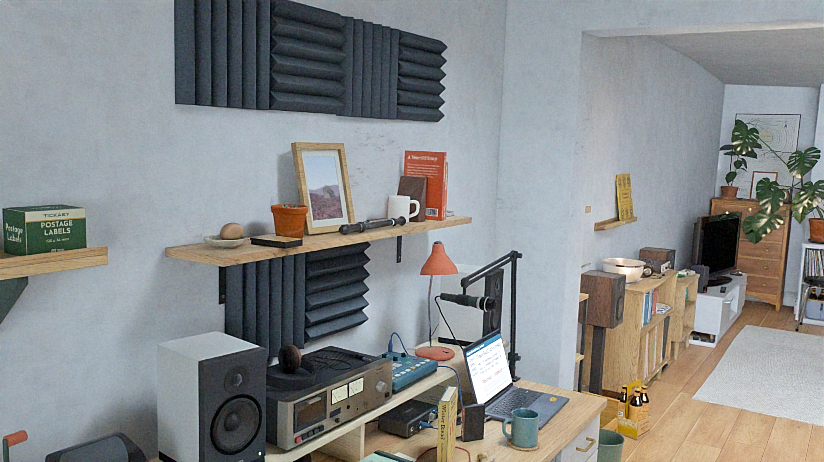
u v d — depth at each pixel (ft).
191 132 5.734
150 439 5.703
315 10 6.695
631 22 9.330
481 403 7.115
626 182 16.054
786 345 19.778
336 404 6.021
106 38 5.024
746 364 17.909
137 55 5.247
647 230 18.264
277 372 6.223
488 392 7.987
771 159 24.671
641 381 14.797
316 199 6.720
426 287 9.133
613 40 14.420
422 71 8.299
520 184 10.390
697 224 20.424
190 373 5.007
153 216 5.510
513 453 6.835
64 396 5.034
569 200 10.015
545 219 10.234
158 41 5.386
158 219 5.552
